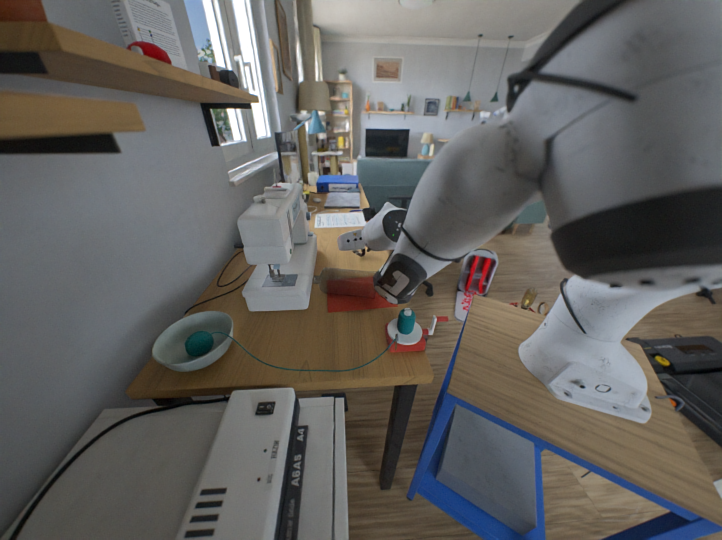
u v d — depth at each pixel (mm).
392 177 2489
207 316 557
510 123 193
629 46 133
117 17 441
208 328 562
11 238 330
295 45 2762
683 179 117
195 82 453
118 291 491
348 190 1728
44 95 138
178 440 398
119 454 379
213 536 258
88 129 163
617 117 134
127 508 325
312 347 543
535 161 176
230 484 297
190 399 547
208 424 420
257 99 808
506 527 697
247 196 1204
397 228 459
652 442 399
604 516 819
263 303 620
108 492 339
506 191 187
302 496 339
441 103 4960
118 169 498
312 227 1172
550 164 172
